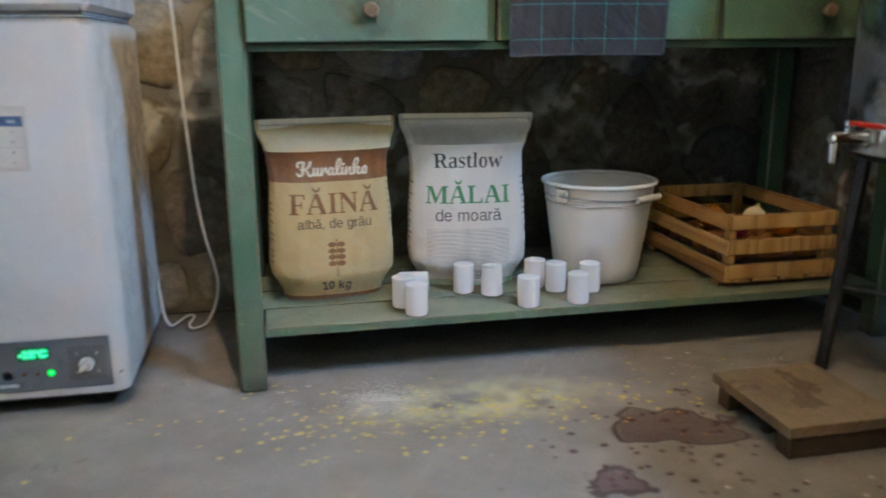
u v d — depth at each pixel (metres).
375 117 1.905
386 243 1.925
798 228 2.128
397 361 1.900
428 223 1.962
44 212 1.546
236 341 2.037
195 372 1.845
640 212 1.968
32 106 1.498
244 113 1.596
